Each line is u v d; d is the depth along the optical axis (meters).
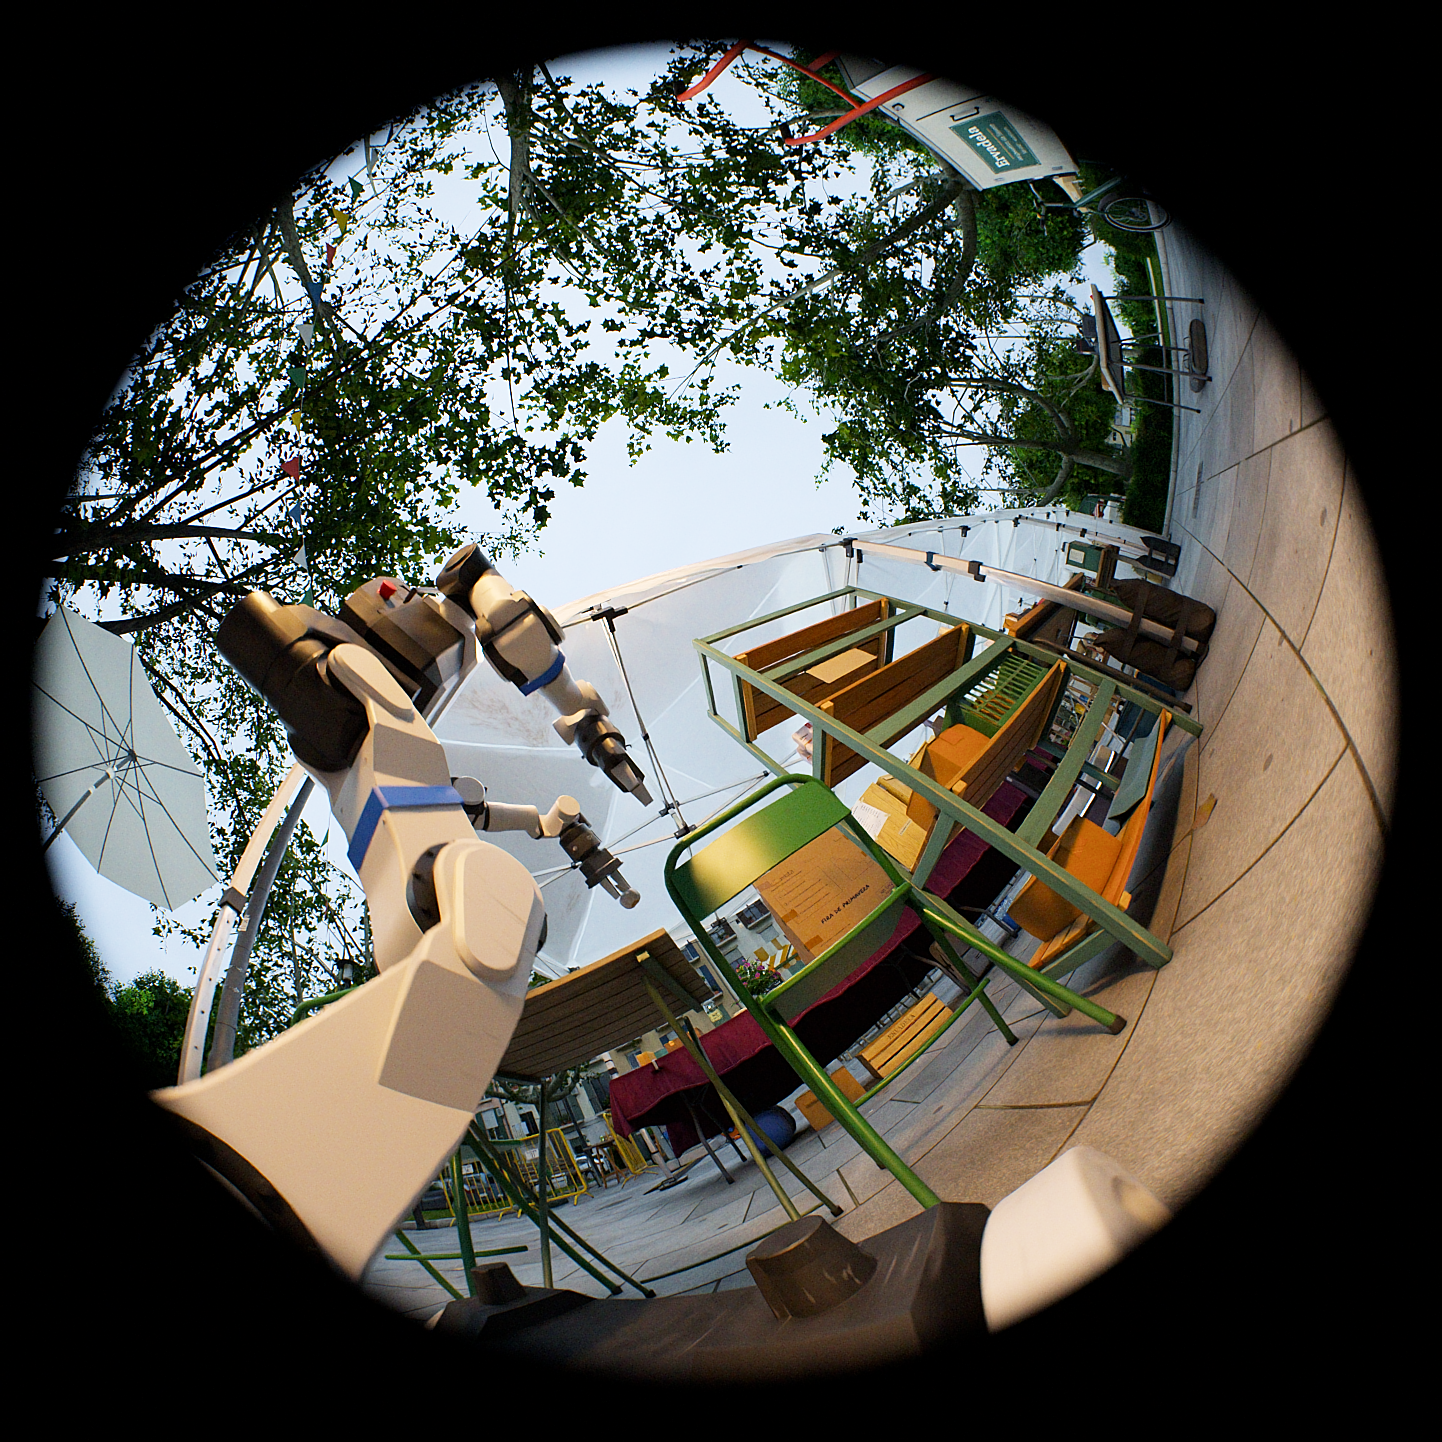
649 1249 0.369
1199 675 0.623
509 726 1.988
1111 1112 0.113
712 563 1.802
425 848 0.282
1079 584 1.625
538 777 2.340
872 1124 0.699
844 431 5.767
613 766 0.659
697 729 3.008
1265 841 0.131
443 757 0.395
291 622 0.289
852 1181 0.391
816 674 1.002
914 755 3.072
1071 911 0.449
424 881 0.239
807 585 2.414
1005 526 3.251
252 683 0.251
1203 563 0.797
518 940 0.235
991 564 3.642
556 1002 0.454
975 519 2.719
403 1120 0.083
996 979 1.191
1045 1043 0.378
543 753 2.355
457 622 0.641
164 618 1.404
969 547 3.497
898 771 0.658
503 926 0.236
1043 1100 0.235
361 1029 0.111
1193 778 0.443
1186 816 0.404
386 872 0.251
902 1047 1.308
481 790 0.735
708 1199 0.728
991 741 0.656
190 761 0.733
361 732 0.346
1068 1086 0.217
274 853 1.215
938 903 0.685
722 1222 0.450
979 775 0.695
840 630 1.318
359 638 0.410
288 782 0.817
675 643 2.256
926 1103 0.576
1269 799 0.148
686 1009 0.721
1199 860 0.278
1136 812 0.451
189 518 1.261
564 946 2.815
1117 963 0.358
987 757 0.668
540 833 0.868
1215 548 0.615
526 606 0.563
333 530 2.499
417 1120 0.089
